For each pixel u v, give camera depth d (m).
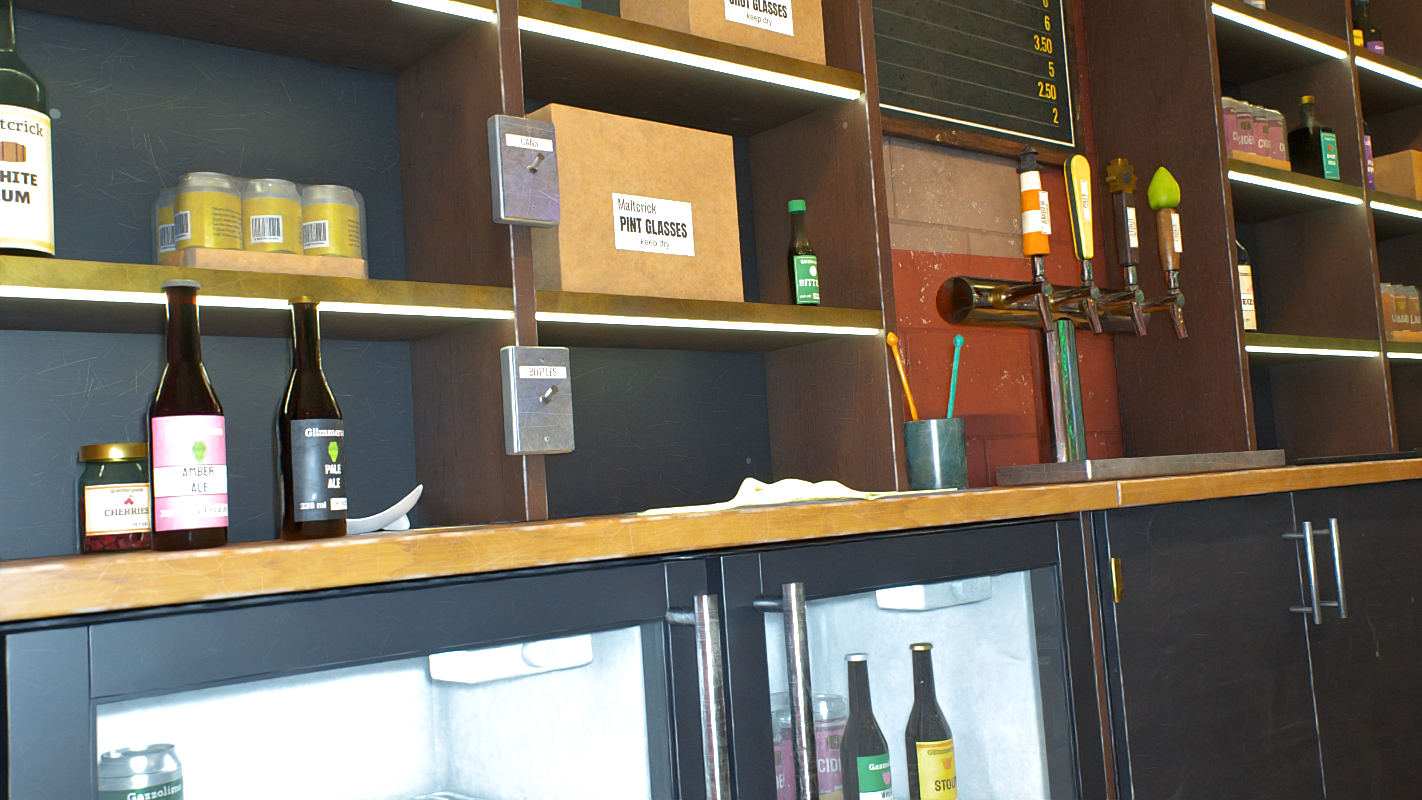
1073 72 2.765
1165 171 2.359
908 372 2.356
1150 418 2.722
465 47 1.586
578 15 1.604
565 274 1.564
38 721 0.861
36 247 1.210
